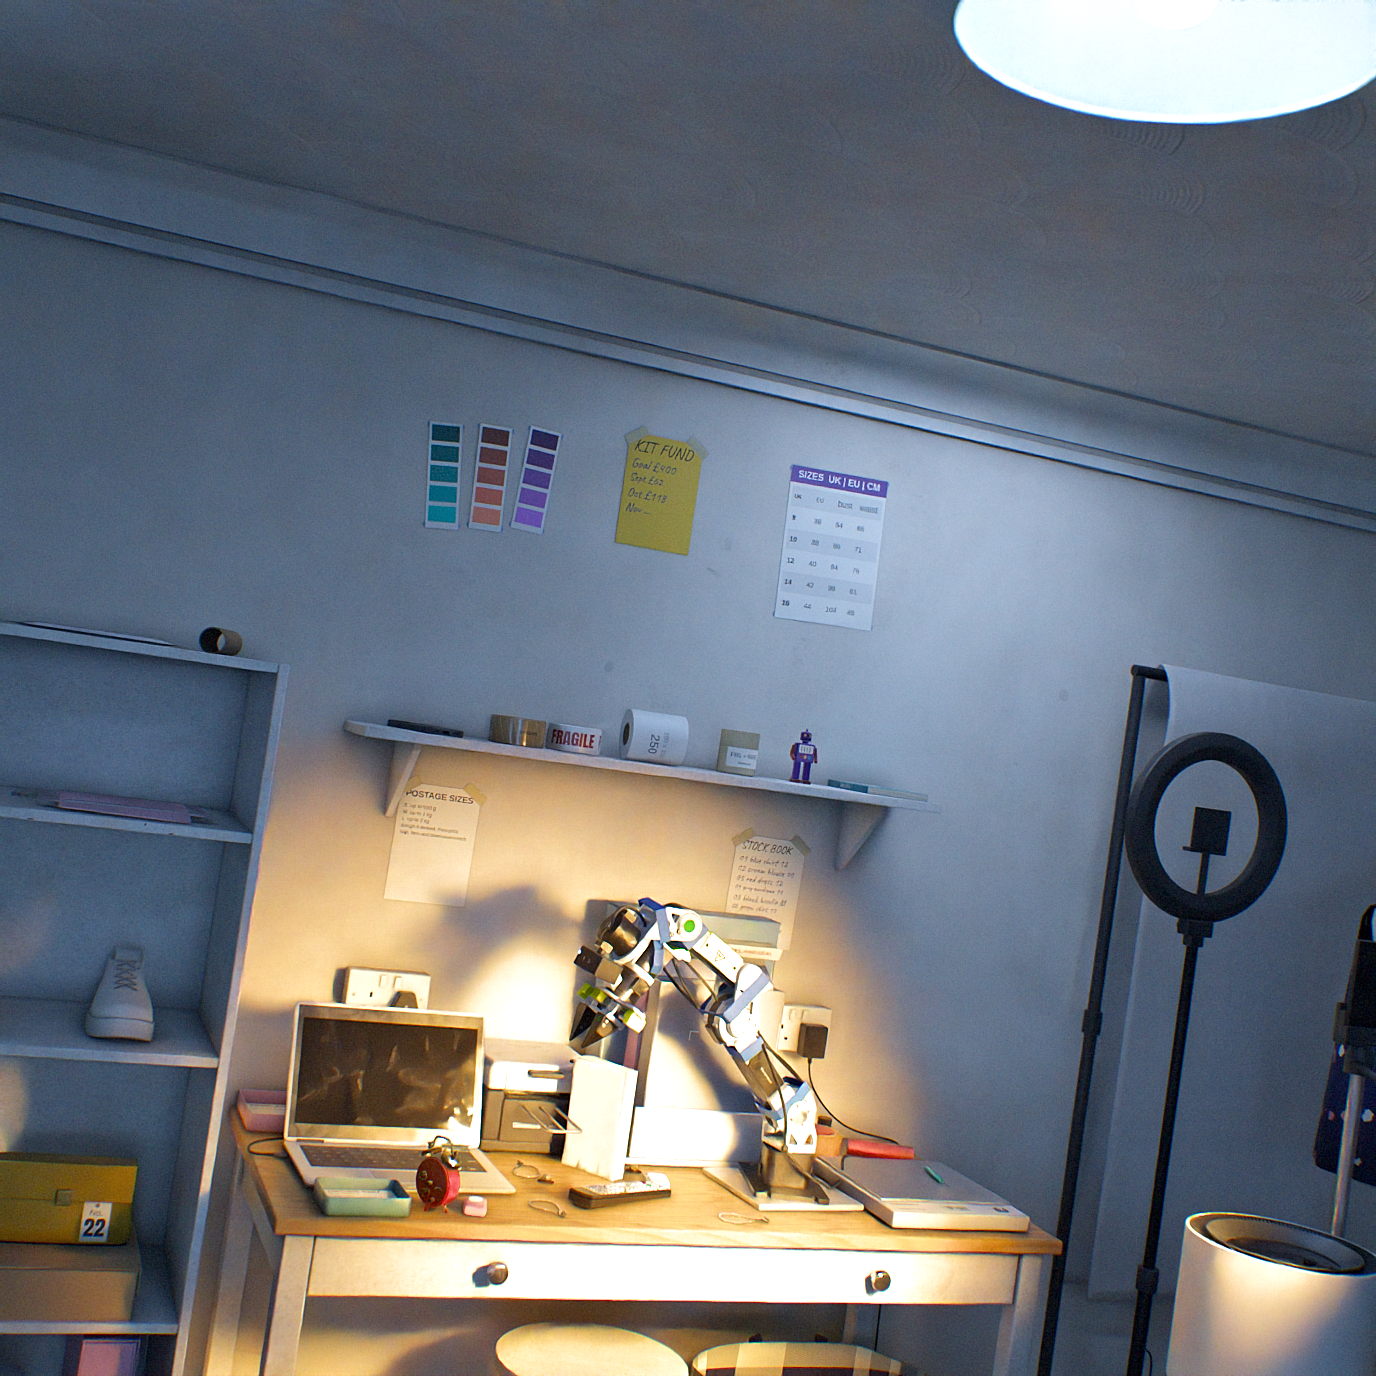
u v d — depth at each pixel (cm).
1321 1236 217.3
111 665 279.2
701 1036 292.9
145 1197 283.4
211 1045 260.3
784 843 326.5
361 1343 299.3
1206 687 344.2
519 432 305.4
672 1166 290.4
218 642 287.3
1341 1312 199.6
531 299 304.3
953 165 225.6
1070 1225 338.6
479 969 305.3
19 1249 250.9
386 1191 247.8
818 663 328.3
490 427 303.3
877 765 333.5
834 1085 331.9
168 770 283.0
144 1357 284.0
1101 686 352.0
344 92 231.7
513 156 248.4
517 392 305.1
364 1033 276.6
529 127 234.9
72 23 220.7
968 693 340.5
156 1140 283.8
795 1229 263.4
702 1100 293.3
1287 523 368.3
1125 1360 358.6
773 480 323.8
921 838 337.5
